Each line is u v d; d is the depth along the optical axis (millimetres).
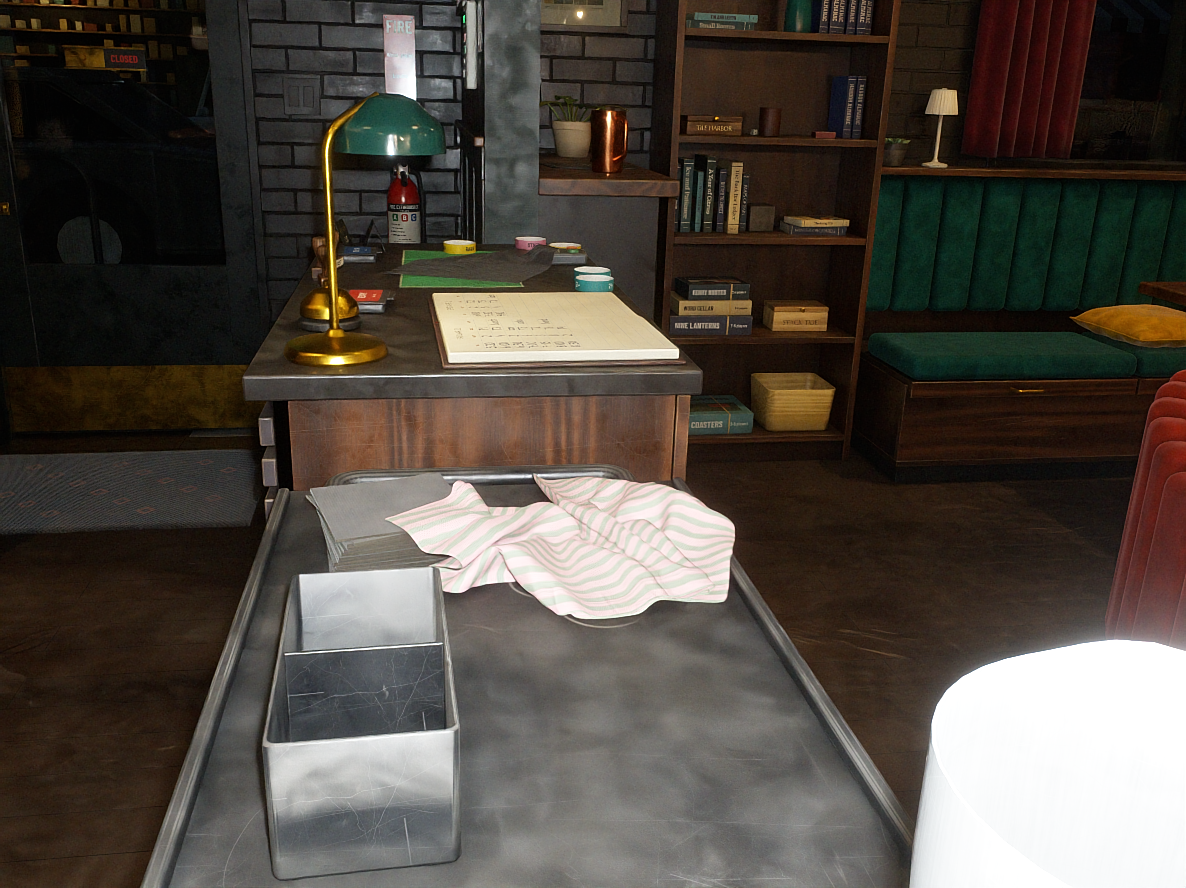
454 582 863
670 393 1286
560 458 1307
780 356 3930
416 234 3481
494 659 772
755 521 3210
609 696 729
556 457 1306
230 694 717
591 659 776
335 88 3407
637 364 1295
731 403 3812
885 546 3060
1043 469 3655
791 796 631
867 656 2450
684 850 583
